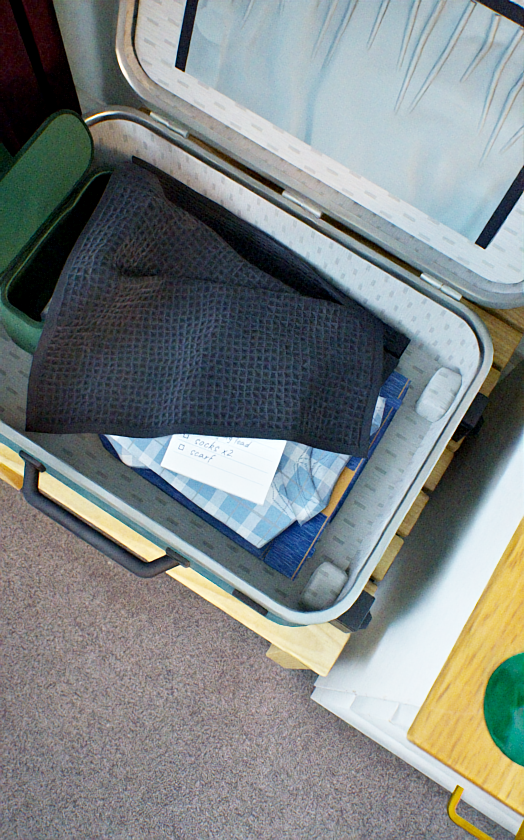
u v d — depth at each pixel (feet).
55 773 3.900
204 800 3.907
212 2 2.468
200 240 2.852
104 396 2.677
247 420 2.648
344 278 2.903
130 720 3.987
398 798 3.962
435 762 2.537
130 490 2.805
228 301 2.777
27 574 4.150
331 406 2.756
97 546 2.558
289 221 2.788
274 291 2.827
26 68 2.835
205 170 2.821
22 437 2.436
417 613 2.617
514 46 2.119
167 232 2.778
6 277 2.621
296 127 2.614
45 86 3.508
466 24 2.149
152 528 2.384
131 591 4.158
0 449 2.925
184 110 2.773
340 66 2.402
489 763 1.705
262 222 2.900
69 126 2.595
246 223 2.942
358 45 2.332
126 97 3.960
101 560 4.193
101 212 2.714
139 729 3.978
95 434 2.852
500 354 3.148
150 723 3.988
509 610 1.797
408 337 2.989
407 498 2.455
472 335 2.689
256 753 3.980
